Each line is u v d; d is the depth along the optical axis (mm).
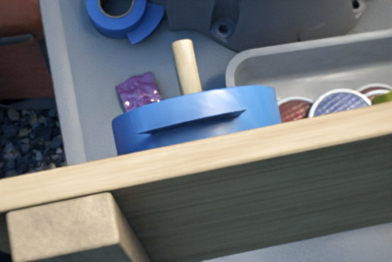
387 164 363
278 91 947
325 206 454
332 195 419
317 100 904
